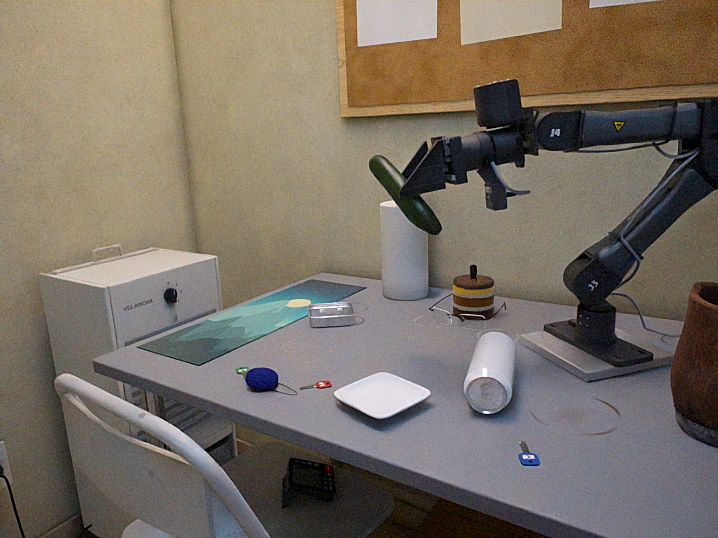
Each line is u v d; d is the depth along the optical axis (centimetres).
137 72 163.9
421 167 85.1
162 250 163.2
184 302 145.1
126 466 75.1
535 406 79.7
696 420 68.9
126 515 143.6
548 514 57.8
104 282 130.0
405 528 161.2
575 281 91.3
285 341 108.1
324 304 126.4
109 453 77.3
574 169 115.5
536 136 87.0
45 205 145.9
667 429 72.4
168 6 170.3
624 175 110.5
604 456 67.3
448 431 74.2
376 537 158.1
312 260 160.8
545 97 114.1
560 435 72.1
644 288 113.0
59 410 154.5
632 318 112.5
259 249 171.9
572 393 83.0
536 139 86.3
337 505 102.6
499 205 89.5
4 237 138.5
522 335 101.6
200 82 170.4
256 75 157.4
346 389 83.4
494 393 76.5
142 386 95.4
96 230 158.2
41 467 151.9
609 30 104.9
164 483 71.1
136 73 163.6
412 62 128.4
